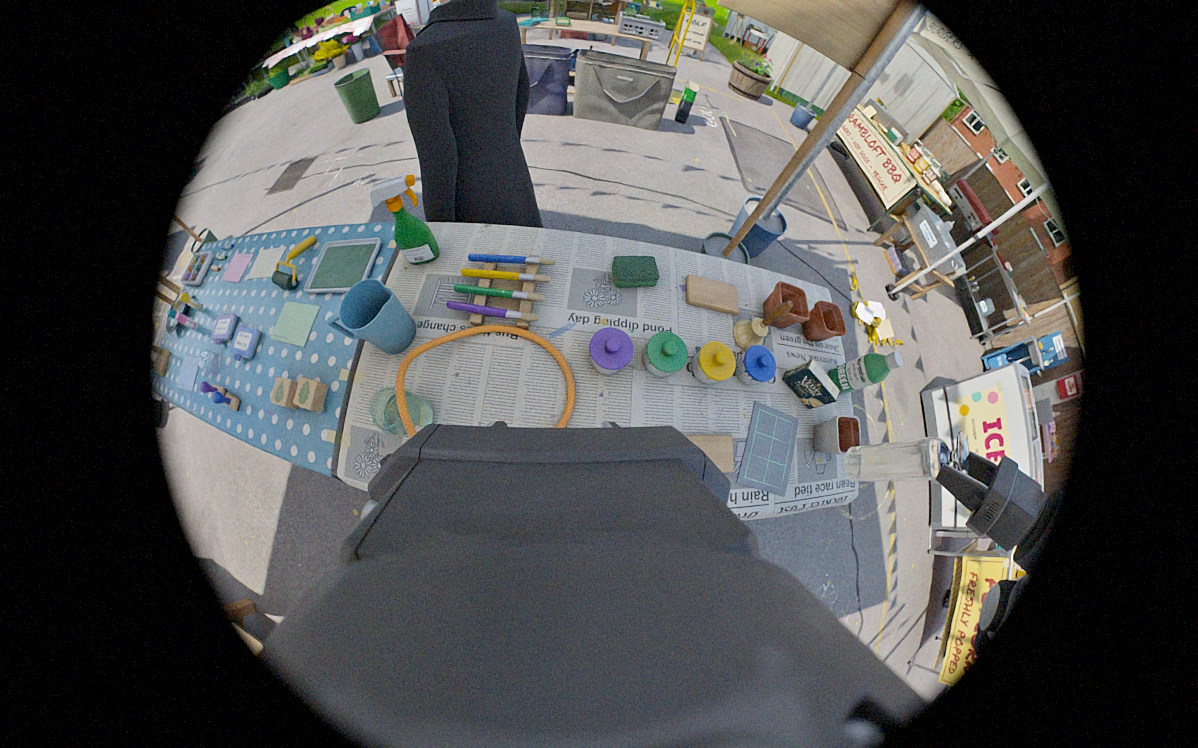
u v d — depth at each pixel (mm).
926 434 1594
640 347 593
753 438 570
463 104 493
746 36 4478
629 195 1701
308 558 749
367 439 436
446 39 334
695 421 564
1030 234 1446
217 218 1078
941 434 1425
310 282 490
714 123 2311
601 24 1752
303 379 403
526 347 552
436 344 482
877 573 1177
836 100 572
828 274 1846
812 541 1200
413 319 527
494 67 469
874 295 1921
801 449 584
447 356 518
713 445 537
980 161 1956
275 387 380
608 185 1703
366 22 1663
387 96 1833
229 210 1132
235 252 459
